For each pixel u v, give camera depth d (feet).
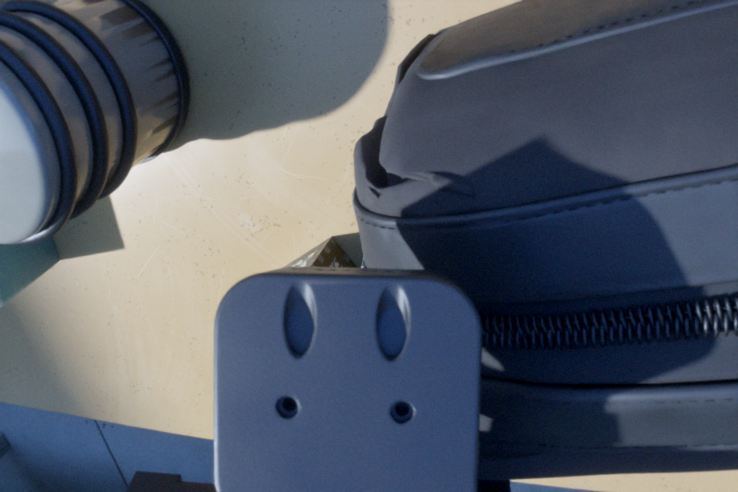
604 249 0.413
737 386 0.403
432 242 0.464
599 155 0.400
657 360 0.432
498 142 0.435
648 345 0.434
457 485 0.358
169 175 1.021
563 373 0.465
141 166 1.029
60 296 1.260
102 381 1.363
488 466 0.551
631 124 0.396
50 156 0.680
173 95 0.890
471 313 0.355
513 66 0.482
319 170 0.936
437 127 0.468
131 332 1.248
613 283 0.422
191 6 0.861
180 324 1.192
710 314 0.402
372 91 0.850
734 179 0.367
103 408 1.415
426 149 0.461
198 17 0.867
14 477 7.018
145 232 1.100
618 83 0.416
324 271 0.385
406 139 0.477
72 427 6.037
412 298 0.357
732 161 0.369
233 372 0.366
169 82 0.875
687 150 0.378
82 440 6.103
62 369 1.388
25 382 1.464
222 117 0.938
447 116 0.470
